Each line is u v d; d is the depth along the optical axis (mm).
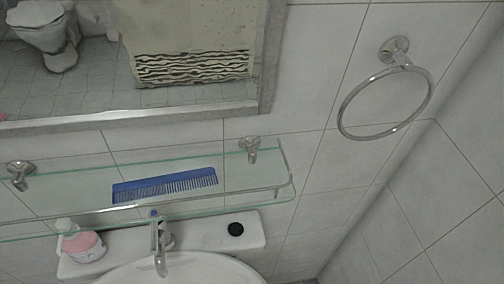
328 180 766
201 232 746
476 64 536
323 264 1341
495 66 503
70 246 616
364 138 576
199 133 542
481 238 568
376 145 686
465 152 581
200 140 557
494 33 496
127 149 537
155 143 539
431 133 660
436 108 623
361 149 686
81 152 520
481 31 487
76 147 508
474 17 463
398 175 789
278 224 913
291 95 515
